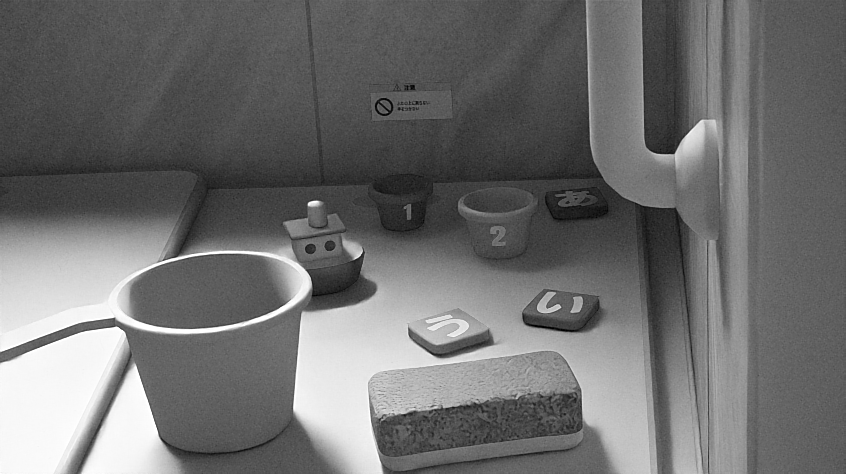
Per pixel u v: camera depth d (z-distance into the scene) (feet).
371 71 6.269
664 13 6.099
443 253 5.734
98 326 4.518
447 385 4.532
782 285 1.682
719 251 3.547
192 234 6.013
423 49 6.222
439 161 6.372
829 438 1.738
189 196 6.152
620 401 4.756
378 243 5.842
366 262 5.707
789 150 1.632
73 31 6.310
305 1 6.192
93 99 6.400
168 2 6.240
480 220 5.575
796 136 1.627
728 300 3.285
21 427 4.690
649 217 6.066
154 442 4.710
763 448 1.748
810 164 1.635
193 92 6.356
